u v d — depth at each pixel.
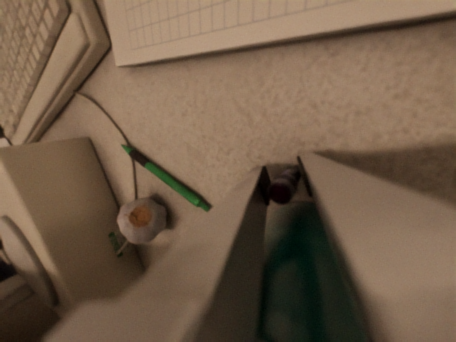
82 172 0.250
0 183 0.225
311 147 0.119
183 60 0.148
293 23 0.095
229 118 0.143
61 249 0.222
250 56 0.121
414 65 0.086
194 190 0.188
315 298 0.061
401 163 0.099
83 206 0.246
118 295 0.266
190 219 0.205
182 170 0.188
